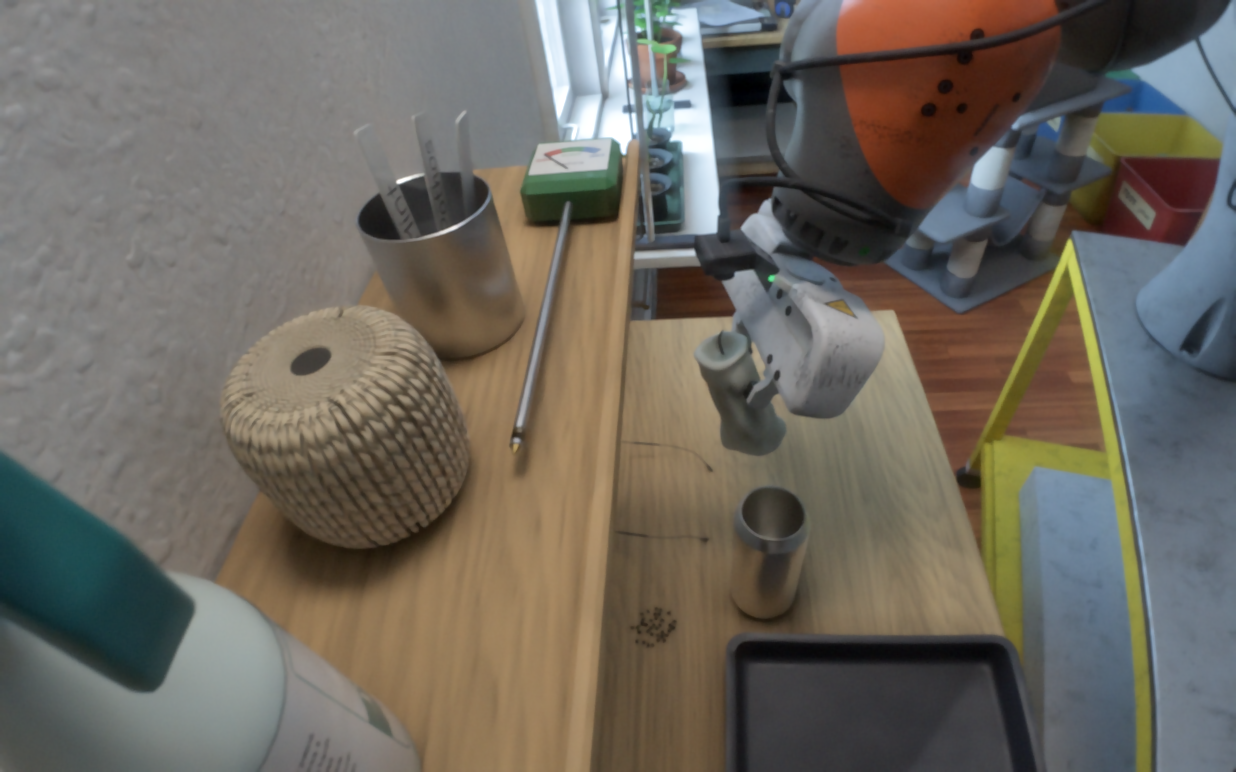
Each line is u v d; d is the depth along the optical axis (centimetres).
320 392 19.4
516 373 29.2
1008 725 53.1
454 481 23.2
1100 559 109.5
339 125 33.9
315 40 31.4
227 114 25.0
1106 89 167.9
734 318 55.2
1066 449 138.7
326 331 21.5
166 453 21.6
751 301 51.2
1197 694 52.5
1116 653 97.3
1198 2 32.9
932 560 66.6
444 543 23.2
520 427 24.6
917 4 31.8
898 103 34.2
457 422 23.1
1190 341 82.0
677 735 57.6
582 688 17.6
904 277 221.5
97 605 6.2
